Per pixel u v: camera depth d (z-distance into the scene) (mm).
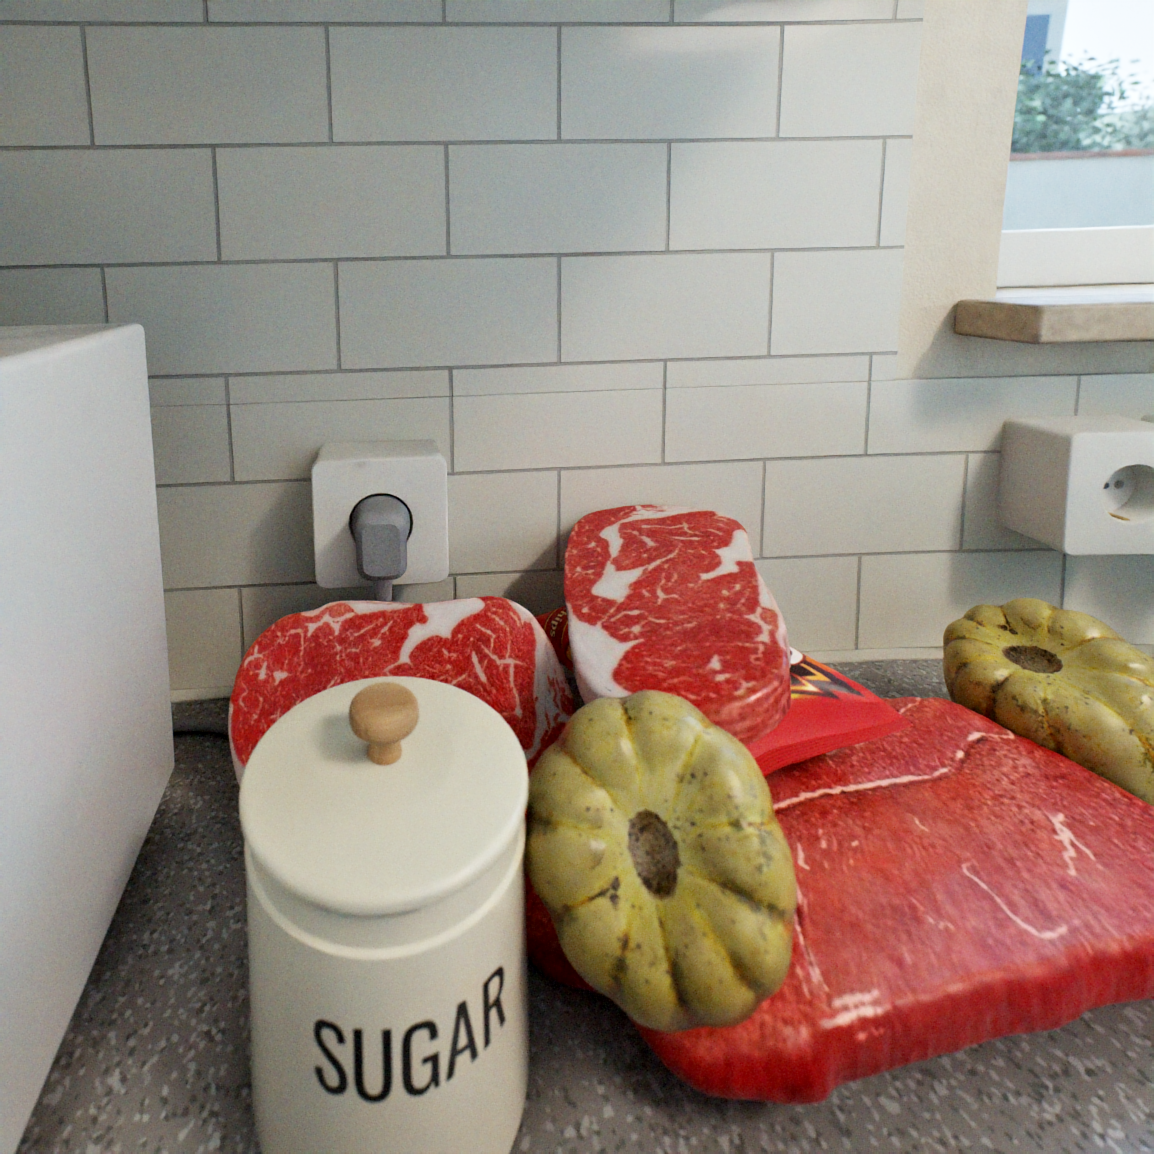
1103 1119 251
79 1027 275
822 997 243
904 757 343
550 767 249
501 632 372
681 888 220
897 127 457
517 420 464
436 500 419
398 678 302
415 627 376
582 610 370
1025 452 473
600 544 430
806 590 494
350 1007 206
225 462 454
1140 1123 251
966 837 301
